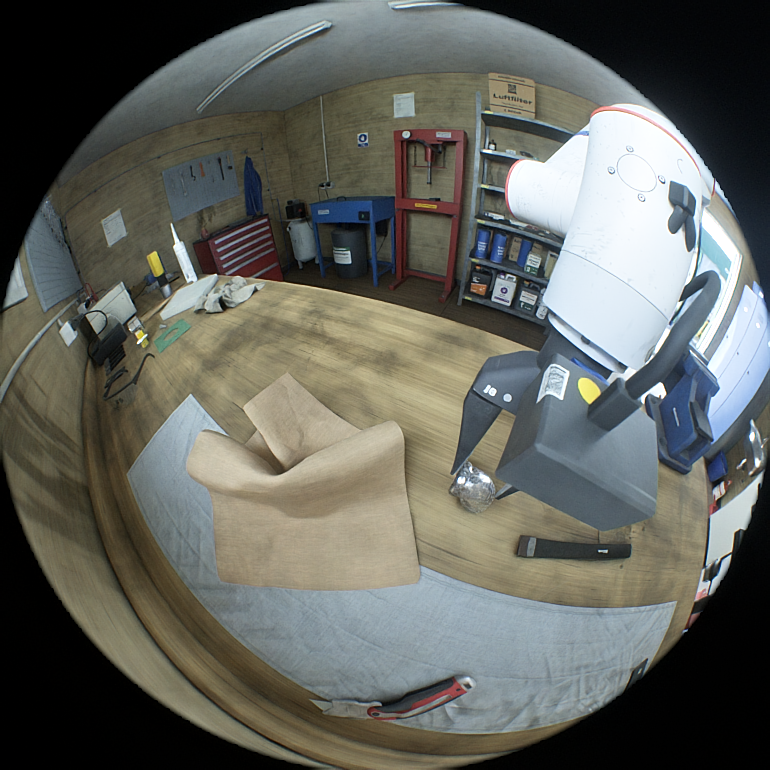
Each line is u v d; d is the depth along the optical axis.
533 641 0.112
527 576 0.172
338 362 0.390
